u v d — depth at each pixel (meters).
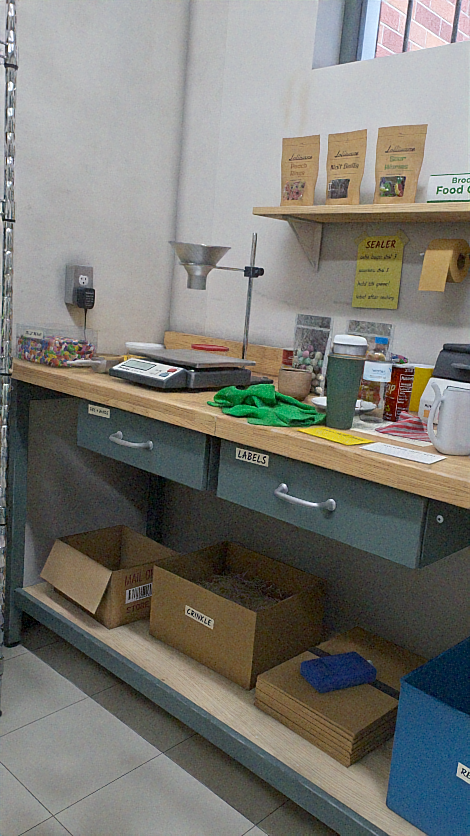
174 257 2.442
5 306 1.622
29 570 2.249
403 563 1.154
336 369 1.340
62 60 2.013
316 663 1.627
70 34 2.017
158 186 2.339
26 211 2.015
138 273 2.345
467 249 1.664
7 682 1.966
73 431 2.272
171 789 1.610
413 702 1.287
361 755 1.475
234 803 1.583
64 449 2.259
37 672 2.026
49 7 1.959
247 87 2.161
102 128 2.146
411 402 1.657
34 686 1.957
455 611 1.820
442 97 1.741
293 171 1.923
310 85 2.003
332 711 1.508
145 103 2.243
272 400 1.463
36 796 1.557
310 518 1.279
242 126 2.186
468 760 1.218
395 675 1.673
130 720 1.842
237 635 1.697
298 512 1.297
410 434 1.357
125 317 2.339
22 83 1.941
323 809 1.355
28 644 2.171
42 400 2.167
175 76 2.309
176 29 2.279
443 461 1.161
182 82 2.334
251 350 2.177
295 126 2.048
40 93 1.983
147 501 2.567
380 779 1.424
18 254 2.021
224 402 1.477
